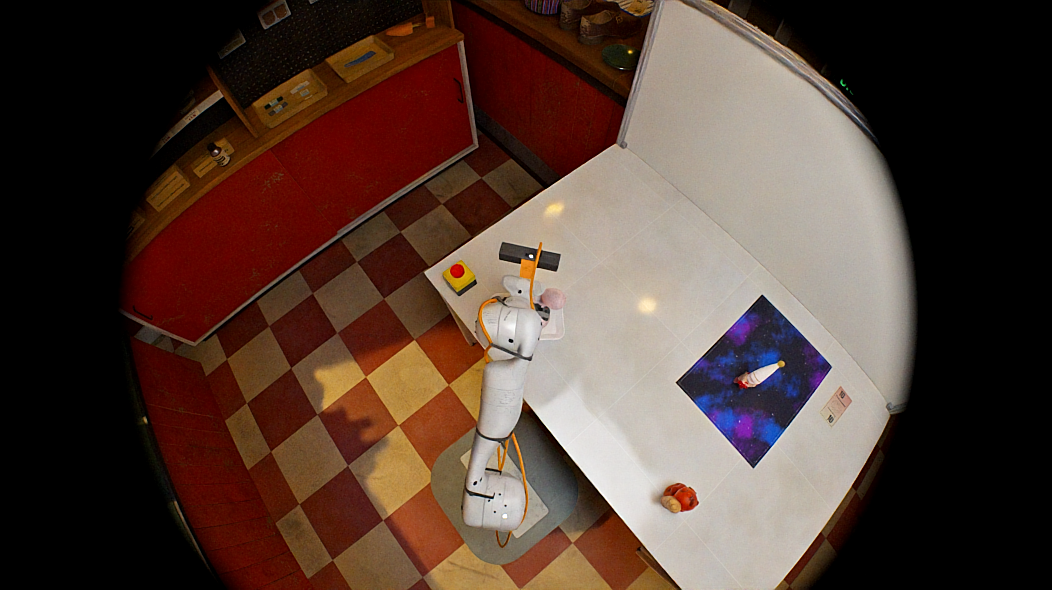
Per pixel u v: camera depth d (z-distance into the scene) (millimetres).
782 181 824
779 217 893
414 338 1771
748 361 935
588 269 1043
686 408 897
